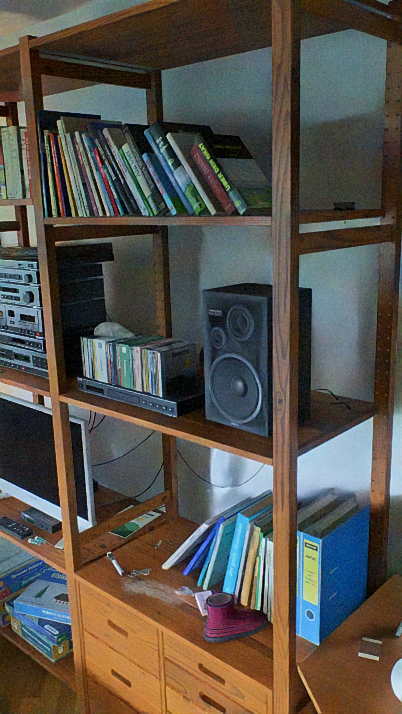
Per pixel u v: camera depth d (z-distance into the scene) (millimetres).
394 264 1651
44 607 2445
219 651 1728
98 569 2131
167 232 2215
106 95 2434
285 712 1574
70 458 2041
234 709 1705
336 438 2037
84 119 1770
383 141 1606
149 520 2462
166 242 2219
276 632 1541
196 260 2290
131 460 2775
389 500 1833
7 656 2676
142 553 2220
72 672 2347
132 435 2736
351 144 1807
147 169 1540
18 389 3295
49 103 2672
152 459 2677
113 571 2117
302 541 1704
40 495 2443
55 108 2652
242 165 1451
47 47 1734
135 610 1915
